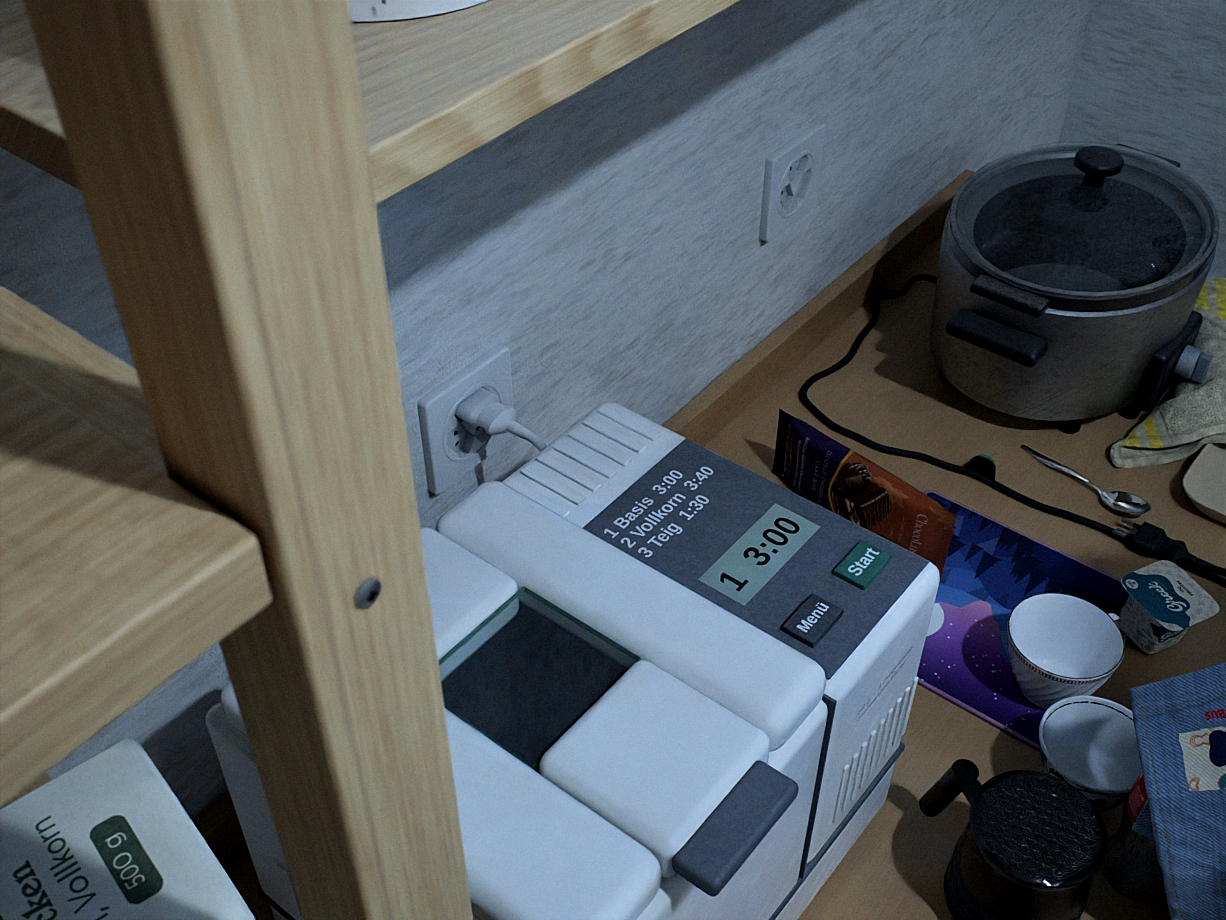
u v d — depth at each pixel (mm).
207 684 868
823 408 1327
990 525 1198
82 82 192
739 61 1070
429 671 297
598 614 732
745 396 1311
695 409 1247
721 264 1195
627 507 839
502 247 922
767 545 814
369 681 279
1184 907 840
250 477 228
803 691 694
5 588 224
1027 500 1219
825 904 921
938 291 1303
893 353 1395
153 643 224
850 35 1206
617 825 639
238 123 189
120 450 250
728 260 1202
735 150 1126
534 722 879
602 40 515
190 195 190
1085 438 1293
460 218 872
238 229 197
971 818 858
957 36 1403
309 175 204
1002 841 844
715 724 675
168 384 229
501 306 951
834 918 913
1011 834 846
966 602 1128
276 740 295
